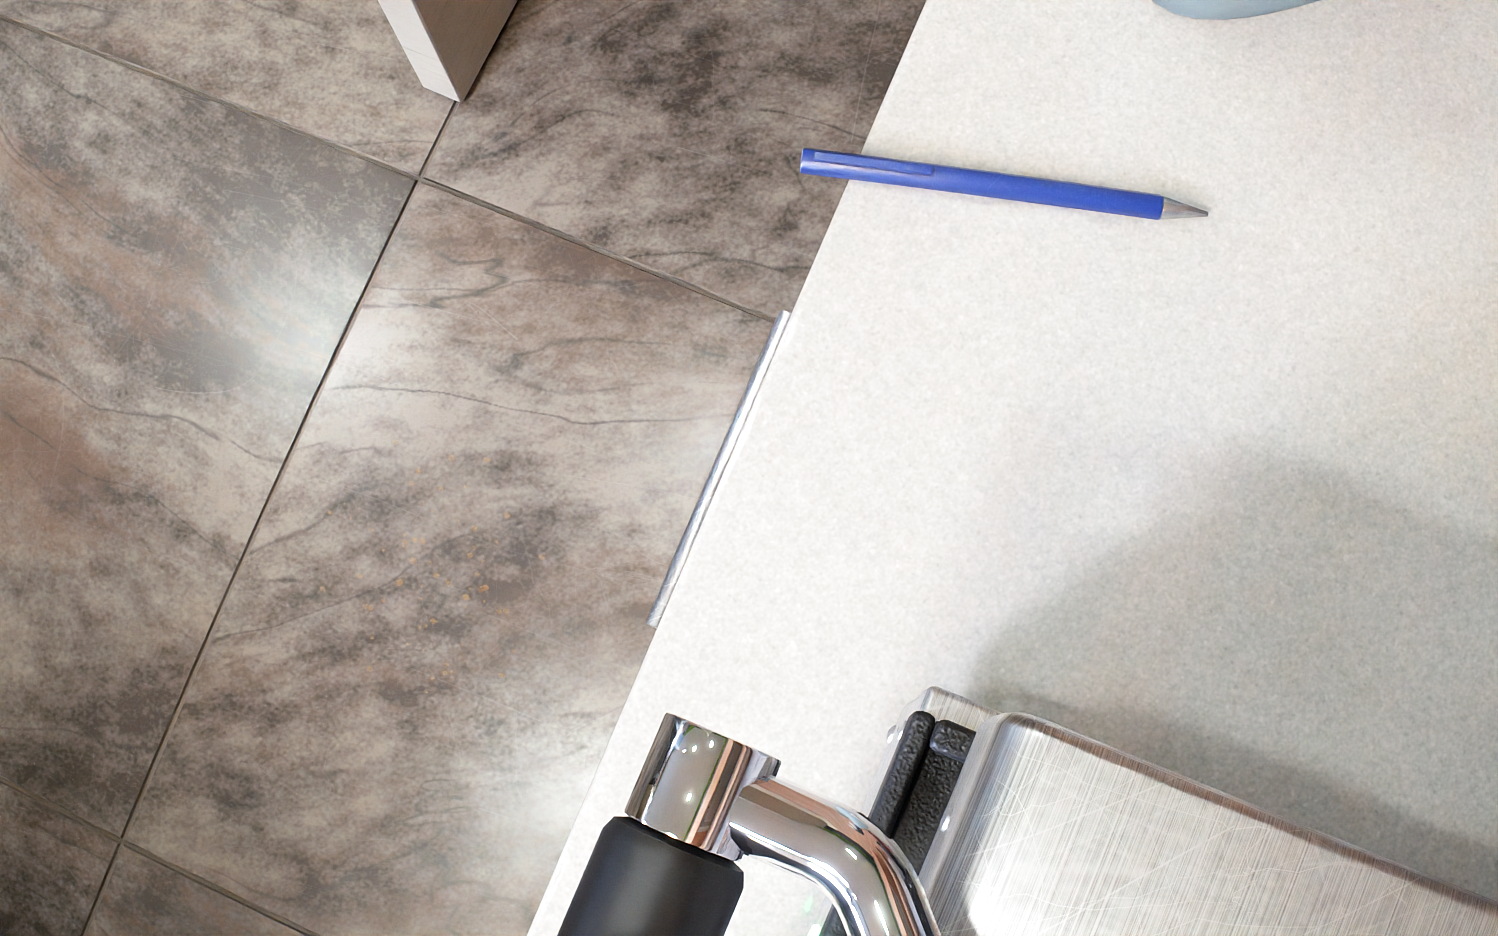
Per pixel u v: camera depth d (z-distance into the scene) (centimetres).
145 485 140.4
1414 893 34.2
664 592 64.2
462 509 139.9
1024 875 34.3
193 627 138.3
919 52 58.2
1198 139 57.6
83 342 142.6
